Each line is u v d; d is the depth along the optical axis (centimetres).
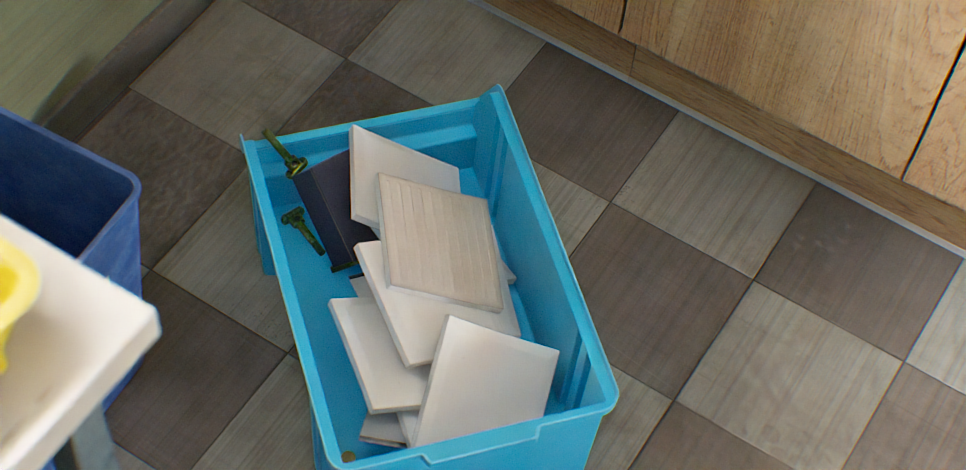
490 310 186.7
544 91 216.7
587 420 173.9
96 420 102.7
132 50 210.1
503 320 189.8
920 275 203.5
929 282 203.0
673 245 204.1
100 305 94.9
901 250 205.4
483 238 190.9
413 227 185.6
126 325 94.2
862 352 196.8
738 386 193.3
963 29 171.0
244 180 206.1
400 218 185.1
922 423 191.8
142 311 94.8
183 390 189.2
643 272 201.6
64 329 93.9
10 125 169.6
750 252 204.0
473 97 215.5
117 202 169.7
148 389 189.0
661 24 196.6
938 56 175.6
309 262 199.5
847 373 195.1
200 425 186.8
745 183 210.0
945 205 200.8
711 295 200.2
